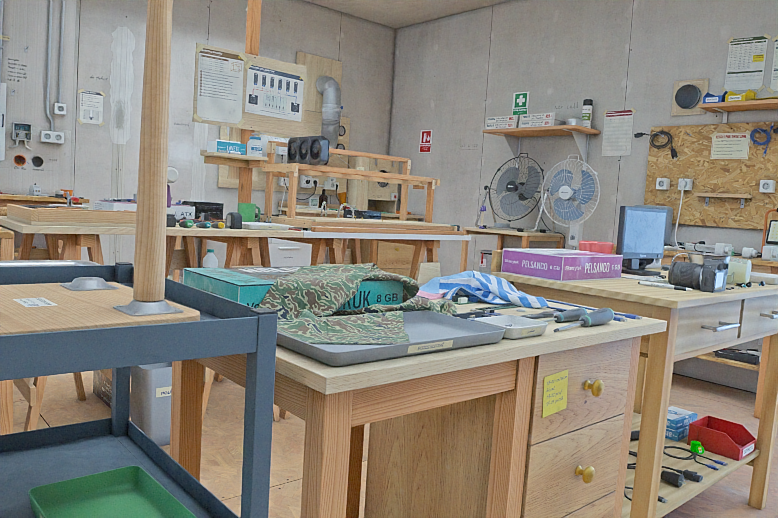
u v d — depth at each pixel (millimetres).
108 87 4189
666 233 3724
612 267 1784
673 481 1721
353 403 842
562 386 1157
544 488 1158
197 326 647
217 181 4783
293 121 2944
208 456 2210
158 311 723
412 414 1343
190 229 2183
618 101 4119
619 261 1807
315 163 2711
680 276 1650
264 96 2830
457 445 1245
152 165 711
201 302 852
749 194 3494
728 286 1792
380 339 959
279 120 2895
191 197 4659
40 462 952
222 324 666
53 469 932
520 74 4717
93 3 4066
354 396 842
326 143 2685
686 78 3778
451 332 1060
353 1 5043
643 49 3982
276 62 2852
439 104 5361
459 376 979
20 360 541
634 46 4028
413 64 5600
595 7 4236
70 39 3911
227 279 1024
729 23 3582
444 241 5330
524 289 1728
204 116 2654
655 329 1309
